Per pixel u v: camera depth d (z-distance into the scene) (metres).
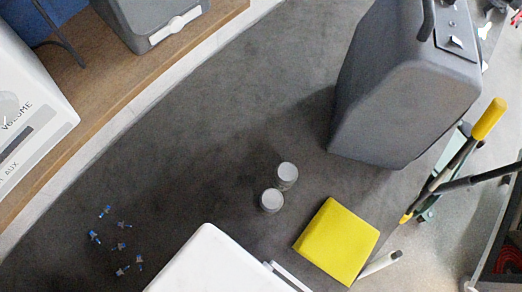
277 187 0.853
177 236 0.840
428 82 0.463
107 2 0.352
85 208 0.858
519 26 2.321
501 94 1.998
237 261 0.492
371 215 0.867
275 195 0.765
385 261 0.671
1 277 0.766
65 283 0.778
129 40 0.426
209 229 0.510
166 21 0.446
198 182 0.893
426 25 0.411
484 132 0.483
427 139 0.648
